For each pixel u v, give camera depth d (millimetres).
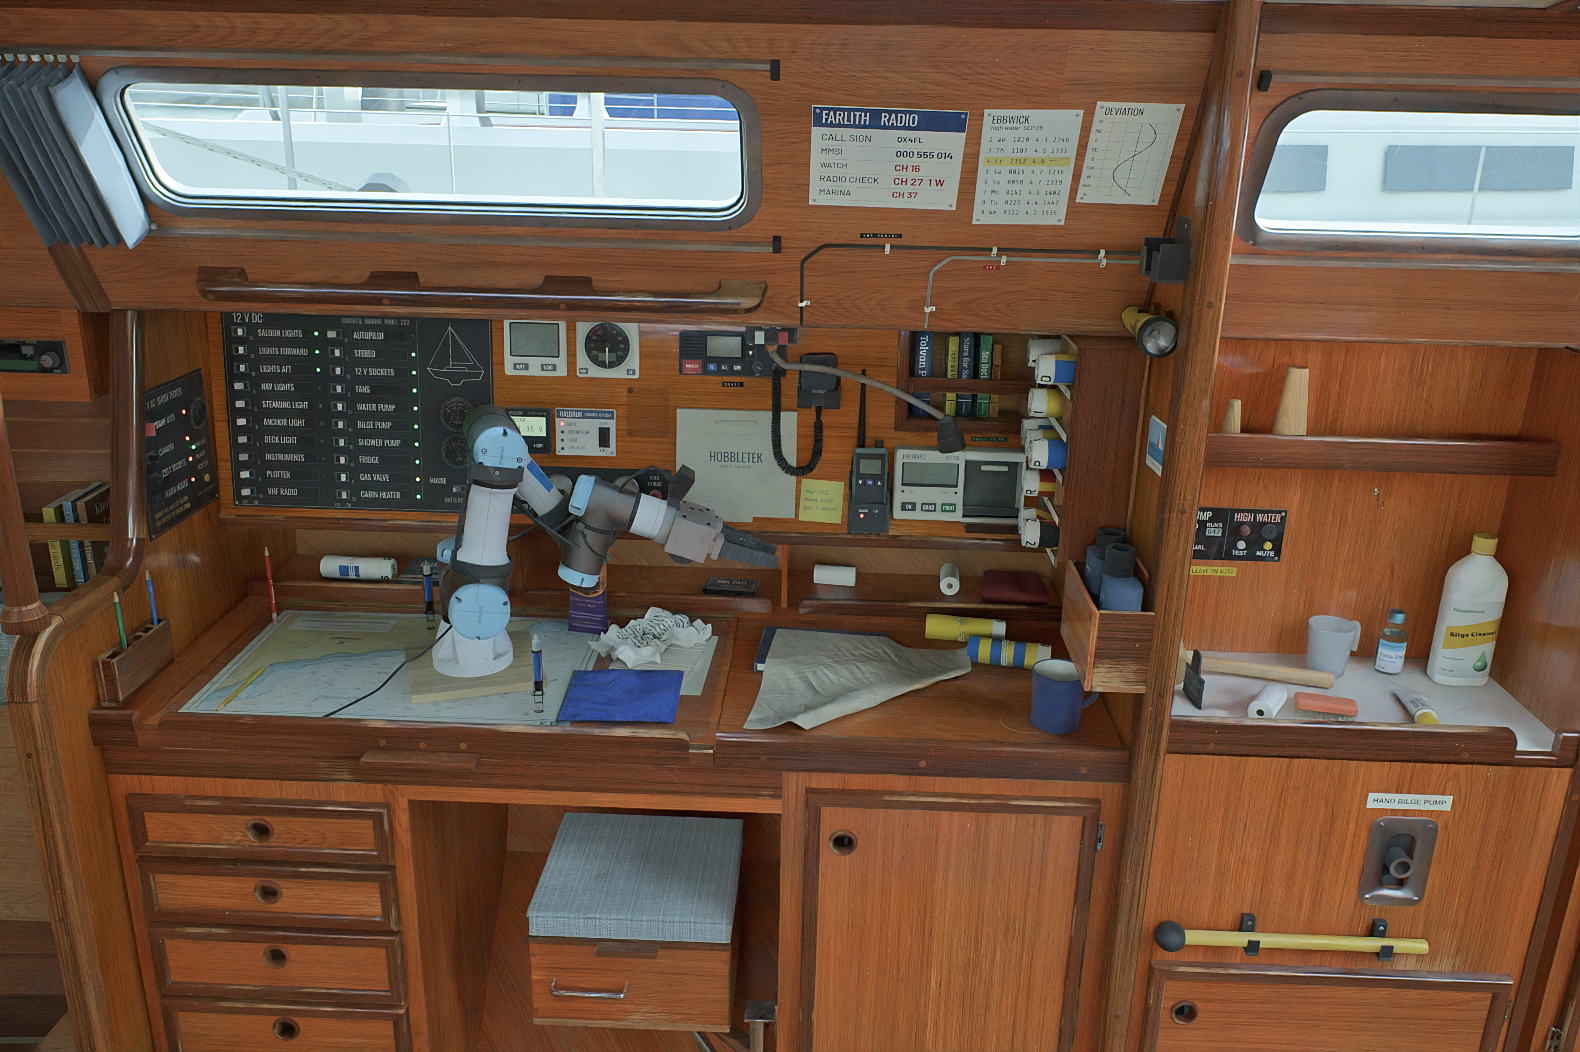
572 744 1847
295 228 1795
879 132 1636
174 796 1915
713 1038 2375
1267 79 1543
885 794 1863
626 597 2342
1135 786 1792
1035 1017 1983
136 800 1906
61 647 1796
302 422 2209
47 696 1747
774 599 2405
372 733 1853
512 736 1847
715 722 1927
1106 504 1875
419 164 3812
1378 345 1942
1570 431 1845
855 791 1869
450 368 2181
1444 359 1946
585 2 1514
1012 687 2064
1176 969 1912
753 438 2160
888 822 1879
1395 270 1771
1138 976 1942
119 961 1973
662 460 2205
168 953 2004
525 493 1971
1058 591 2453
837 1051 2019
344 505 2238
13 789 2243
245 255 1836
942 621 2217
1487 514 2024
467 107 3835
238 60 1598
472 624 1872
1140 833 1815
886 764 1839
